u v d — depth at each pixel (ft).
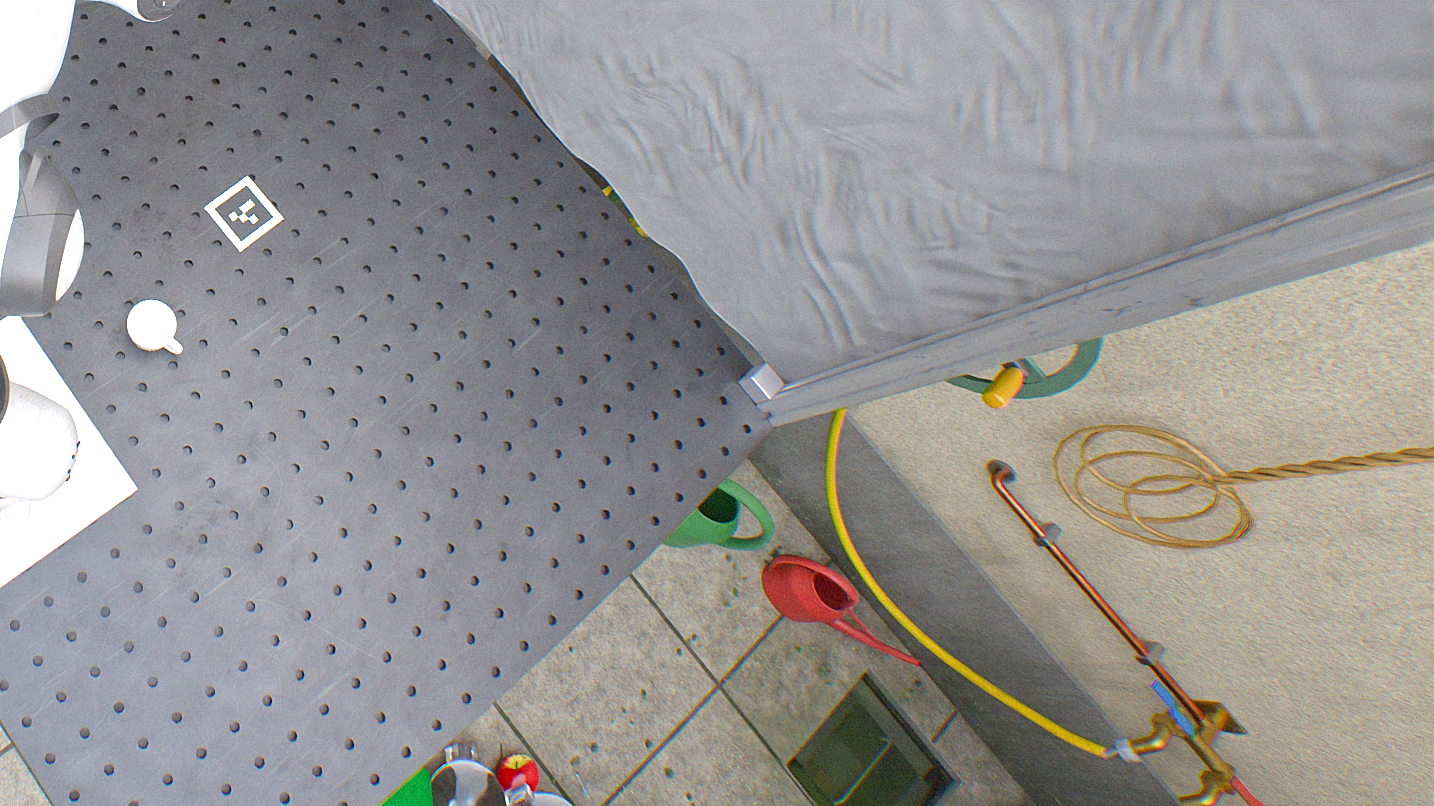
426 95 5.060
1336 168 2.194
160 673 3.918
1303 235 2.189
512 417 4.398
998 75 2.900
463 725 3.864
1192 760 4.700
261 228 4.725
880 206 3.503
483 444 4.345
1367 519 3.438
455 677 3.941
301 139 4.939
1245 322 3.537
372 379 4.450
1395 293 3.038
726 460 4.339
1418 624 3.427
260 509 4.203
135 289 4.582
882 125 3.366
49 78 2.546
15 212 2.260
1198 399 3.846
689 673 6.272
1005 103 2.908
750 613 6.437
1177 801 4.899
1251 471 3.692
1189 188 2.540
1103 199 2.780
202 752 3.832
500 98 5.061
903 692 6.221
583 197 4.853
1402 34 1.967
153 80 5.022
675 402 4.445
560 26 4.595
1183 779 4.807
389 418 4.381
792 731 6.123
